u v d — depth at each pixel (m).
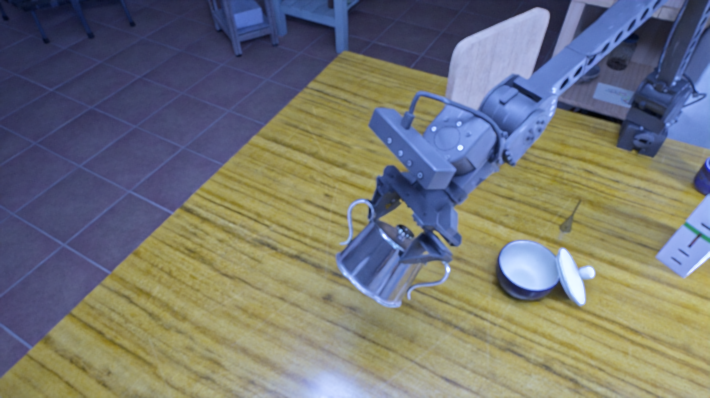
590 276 0.773
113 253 1.893
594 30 0.590
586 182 1.008
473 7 3.381
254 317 0.794
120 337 0.771
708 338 0.761
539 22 0.761
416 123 1.154
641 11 0.592
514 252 0.844
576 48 0.581
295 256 0.880
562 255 0.785
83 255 1.889
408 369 0.730
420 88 1.258
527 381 0.715
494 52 0.733
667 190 0.990
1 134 2.425
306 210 0.960
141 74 2.807
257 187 1.006
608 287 0.828
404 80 1.285
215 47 3.019
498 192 0.990
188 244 0.902
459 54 0.685
